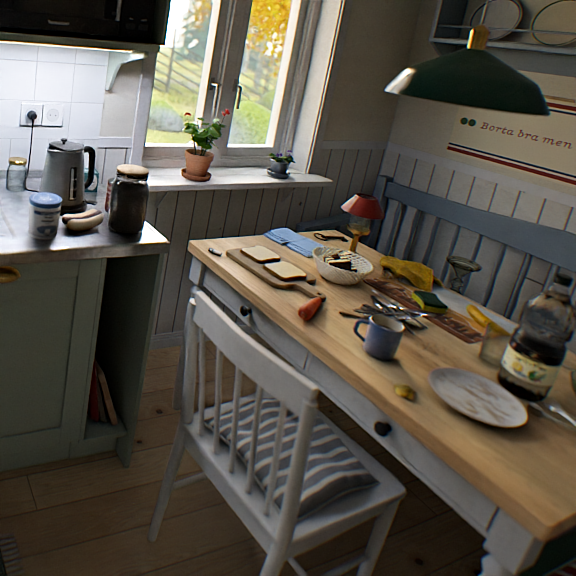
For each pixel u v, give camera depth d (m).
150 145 2.302
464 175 2.210
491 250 2.096
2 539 1.434
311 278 1.627
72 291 1.485
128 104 2.025
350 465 1.226
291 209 2.474
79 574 1.355
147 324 1.585
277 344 1.492
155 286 1.547
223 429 1.318
